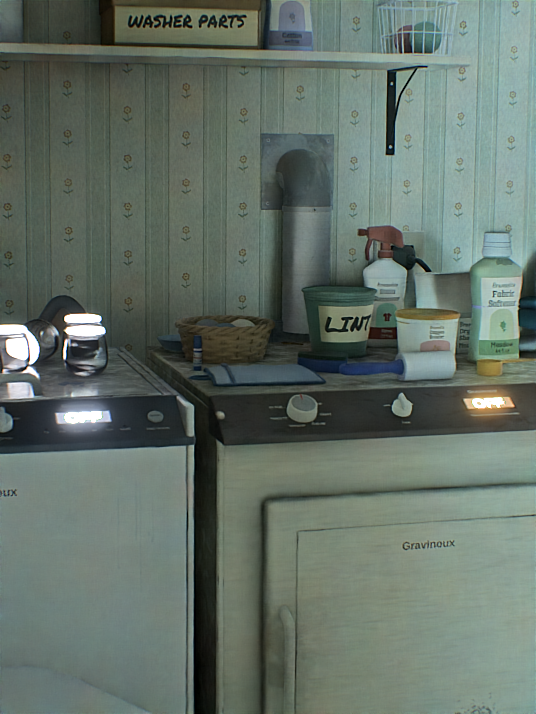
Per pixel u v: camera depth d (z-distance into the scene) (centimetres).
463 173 318.1
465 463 243.2
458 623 242.1
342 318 275.4
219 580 233.9
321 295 275.2
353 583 235.6
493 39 315.3
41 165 292.2
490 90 316.9
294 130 305.9
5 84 287.7
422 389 243.9
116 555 225.9
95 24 290.9
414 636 240.2
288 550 231.7
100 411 228.2
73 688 202.2
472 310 273.7
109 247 298.6
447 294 294.8
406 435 234.4
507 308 272.3
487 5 313.7
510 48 316.7
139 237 300.1
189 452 227.0
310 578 233.3
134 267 300.7
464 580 241.2
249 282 308.2
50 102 290.8
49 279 296.2
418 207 316.3
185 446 226.5
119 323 301.7
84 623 226.1
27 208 292.7
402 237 293.5
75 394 233.3
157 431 226.5
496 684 246.0
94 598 226.0
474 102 316.3
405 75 310.9
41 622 224.1
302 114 305.8
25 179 291.7
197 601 249.0
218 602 234.4
